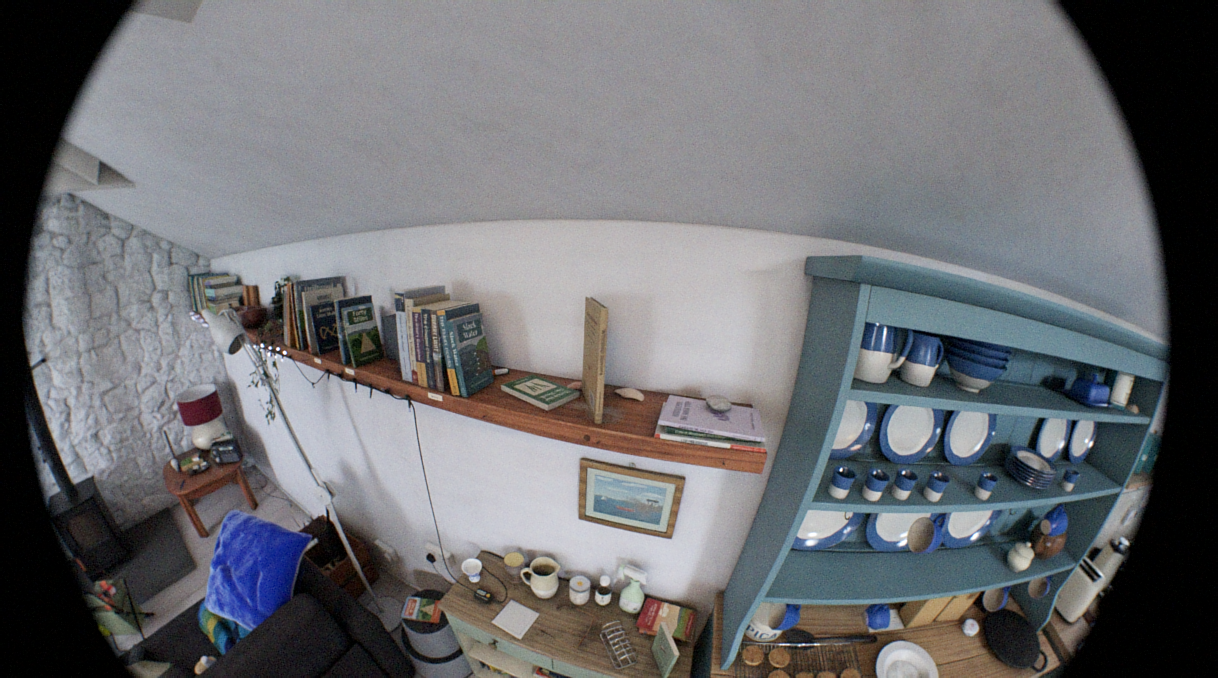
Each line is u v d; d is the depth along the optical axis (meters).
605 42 0.330
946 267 0.540
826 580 0.614
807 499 0.520
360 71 0.369
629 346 0.824
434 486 1.193
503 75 0.397
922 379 0.462
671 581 0.967
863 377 0.497
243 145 0.505
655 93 0.401
